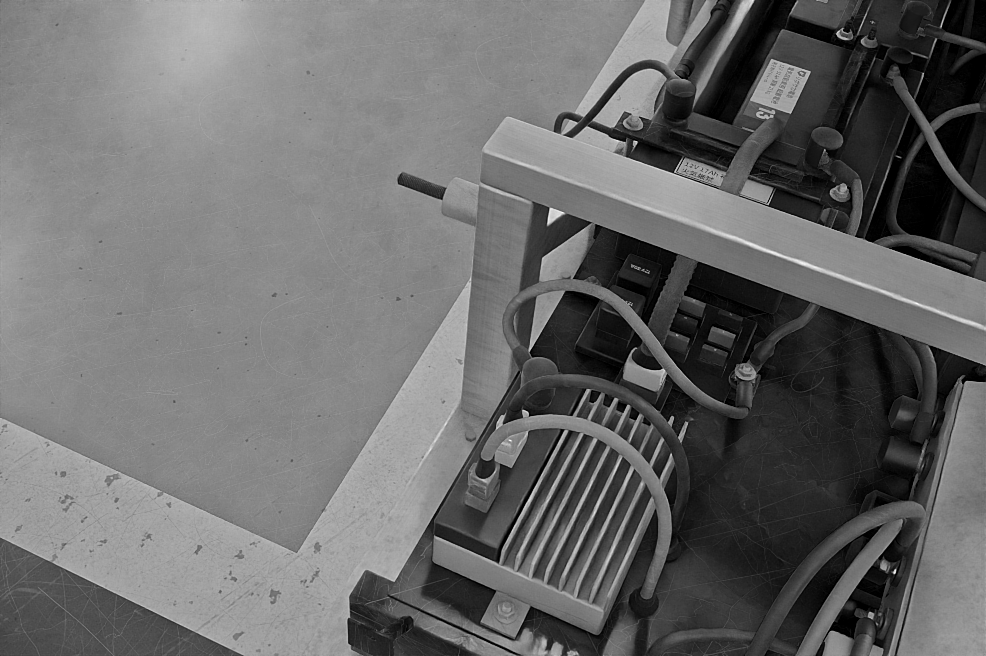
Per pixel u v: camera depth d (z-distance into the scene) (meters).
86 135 1.786
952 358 0.894
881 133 1.266
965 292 0.723
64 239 1.661
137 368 1.534
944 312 0.711
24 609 1.329
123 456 1.455
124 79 1.864
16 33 1.919
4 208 1.691
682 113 0.950
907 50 1.305
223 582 1.358
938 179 1.422
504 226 0.818
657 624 0.786
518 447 0.792
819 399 0.920
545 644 0.771
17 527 1.389
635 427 0.825
